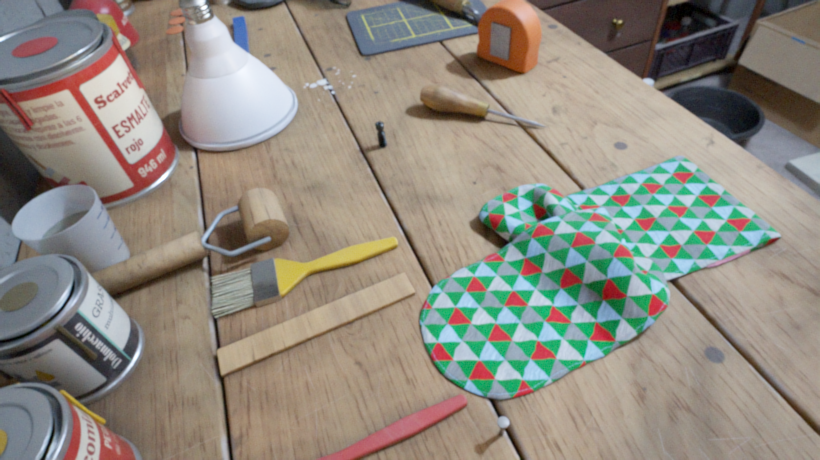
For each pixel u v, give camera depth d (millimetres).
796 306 309
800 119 1686
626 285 300
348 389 295
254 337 321
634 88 491
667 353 295
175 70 599
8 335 251
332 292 346
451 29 607
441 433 273
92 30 382
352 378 300
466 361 299
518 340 306
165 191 439
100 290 296
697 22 2255
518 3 498
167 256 356
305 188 427
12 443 213
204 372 311
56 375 277
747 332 300
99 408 300
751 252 341
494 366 295
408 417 275
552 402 280
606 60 533
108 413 297
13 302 268
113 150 399
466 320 319
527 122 459
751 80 1797
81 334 276
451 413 277
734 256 337
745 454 253
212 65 448
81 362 282
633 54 1633
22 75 340
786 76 1643
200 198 435
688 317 310
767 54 1686
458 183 415
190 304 349
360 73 557
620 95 485
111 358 299
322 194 419
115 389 308
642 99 477
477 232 375
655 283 303
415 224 386
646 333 305
